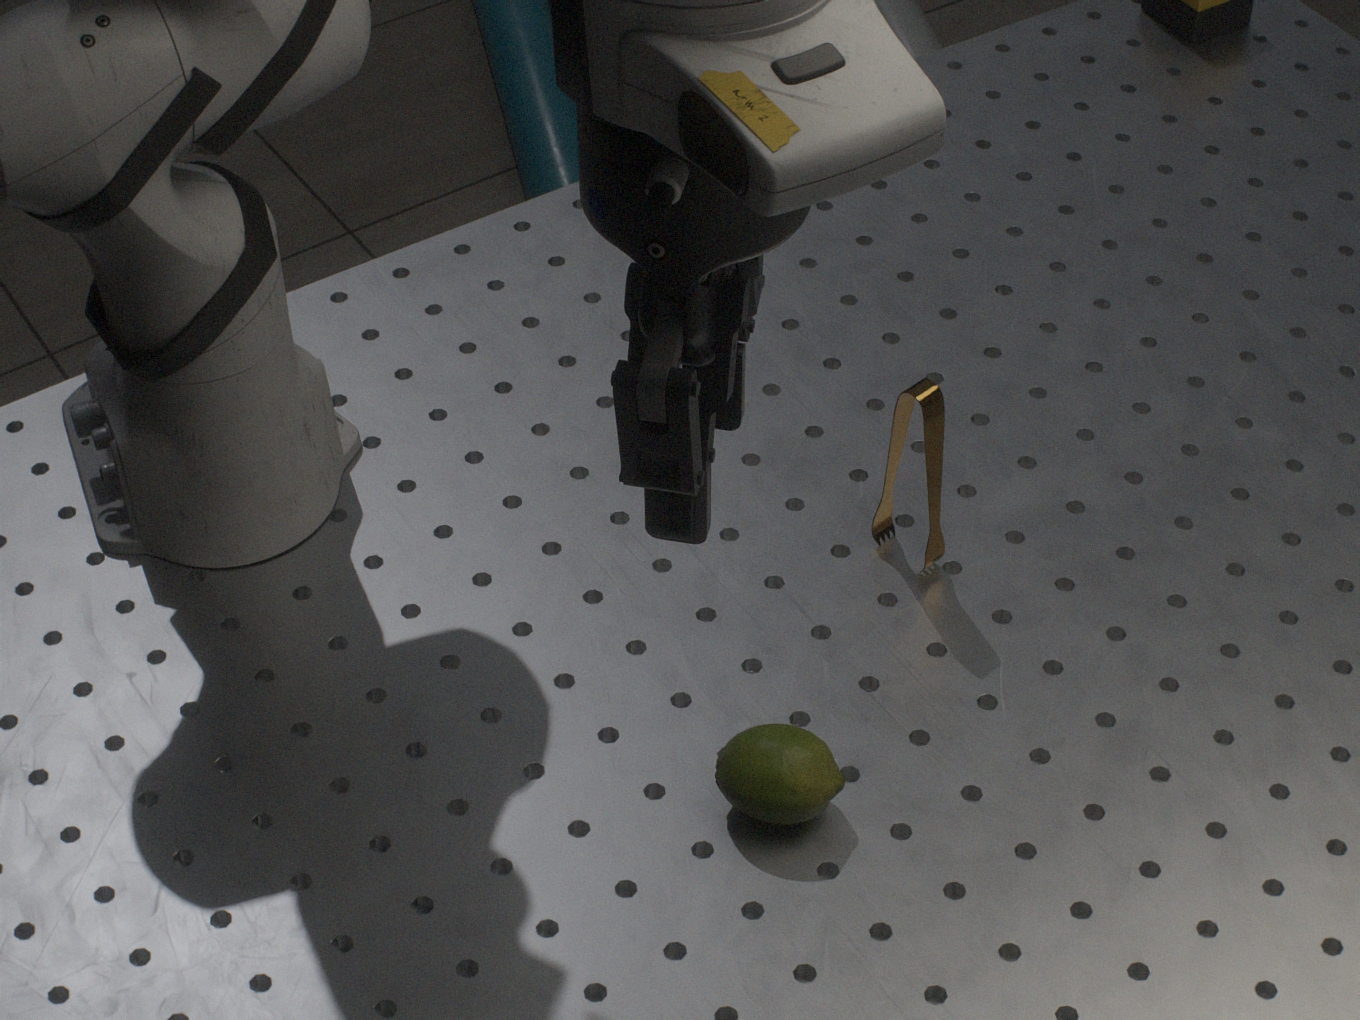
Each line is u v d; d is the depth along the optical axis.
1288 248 1.661
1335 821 1.280
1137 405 1.540
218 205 1.301
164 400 1.351
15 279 3.045
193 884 1.252
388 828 1.282
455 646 1.381
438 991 1.203
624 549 1.439
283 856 1.267
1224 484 1.480
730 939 1.228
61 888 1.248
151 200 1.238
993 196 1.704
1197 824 1.281
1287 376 1.558
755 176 0.630
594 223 0.721
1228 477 1.485
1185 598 1.407
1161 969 1.210
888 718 1.340
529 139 3.097
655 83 0.649
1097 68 1.830
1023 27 1.873
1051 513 1.461
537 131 3.097
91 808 1.290
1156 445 1.507
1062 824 1.282
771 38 0.647
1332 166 1.737
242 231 1.302
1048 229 1.675
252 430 1.379
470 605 1.405
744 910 1.249
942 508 1.465
